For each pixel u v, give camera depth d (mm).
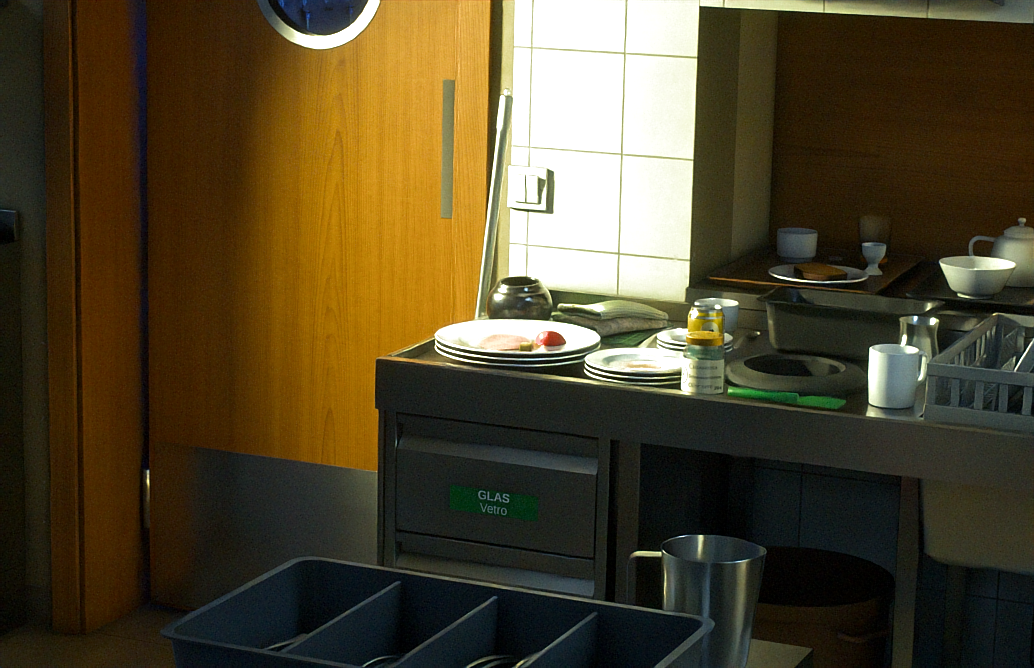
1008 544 4028
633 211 4823
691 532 4610
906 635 4253
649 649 2750
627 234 4837
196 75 5446
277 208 5421
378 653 2819
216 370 5560
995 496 4020
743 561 2806
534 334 4494
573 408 4159
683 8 4708
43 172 5380
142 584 5754
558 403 4169
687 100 4737
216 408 5577
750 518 4779
